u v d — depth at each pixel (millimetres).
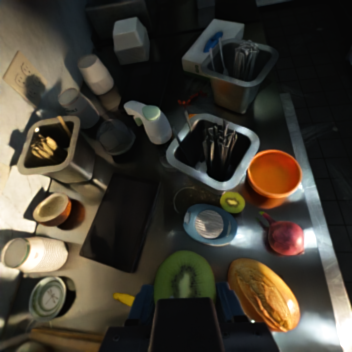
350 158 1430
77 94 652
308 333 401
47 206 598
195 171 430
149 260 512
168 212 556
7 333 498
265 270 402
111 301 487
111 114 754
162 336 88
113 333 117
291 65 1887
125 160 655
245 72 549
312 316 411
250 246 485
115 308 479
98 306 488
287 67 1886
